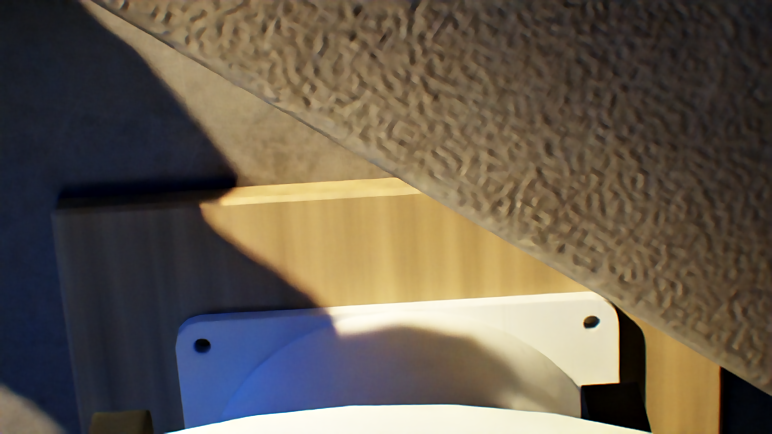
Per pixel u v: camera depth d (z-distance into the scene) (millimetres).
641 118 100
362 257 560
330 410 109
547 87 99
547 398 540
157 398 577
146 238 557
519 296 565
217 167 561
